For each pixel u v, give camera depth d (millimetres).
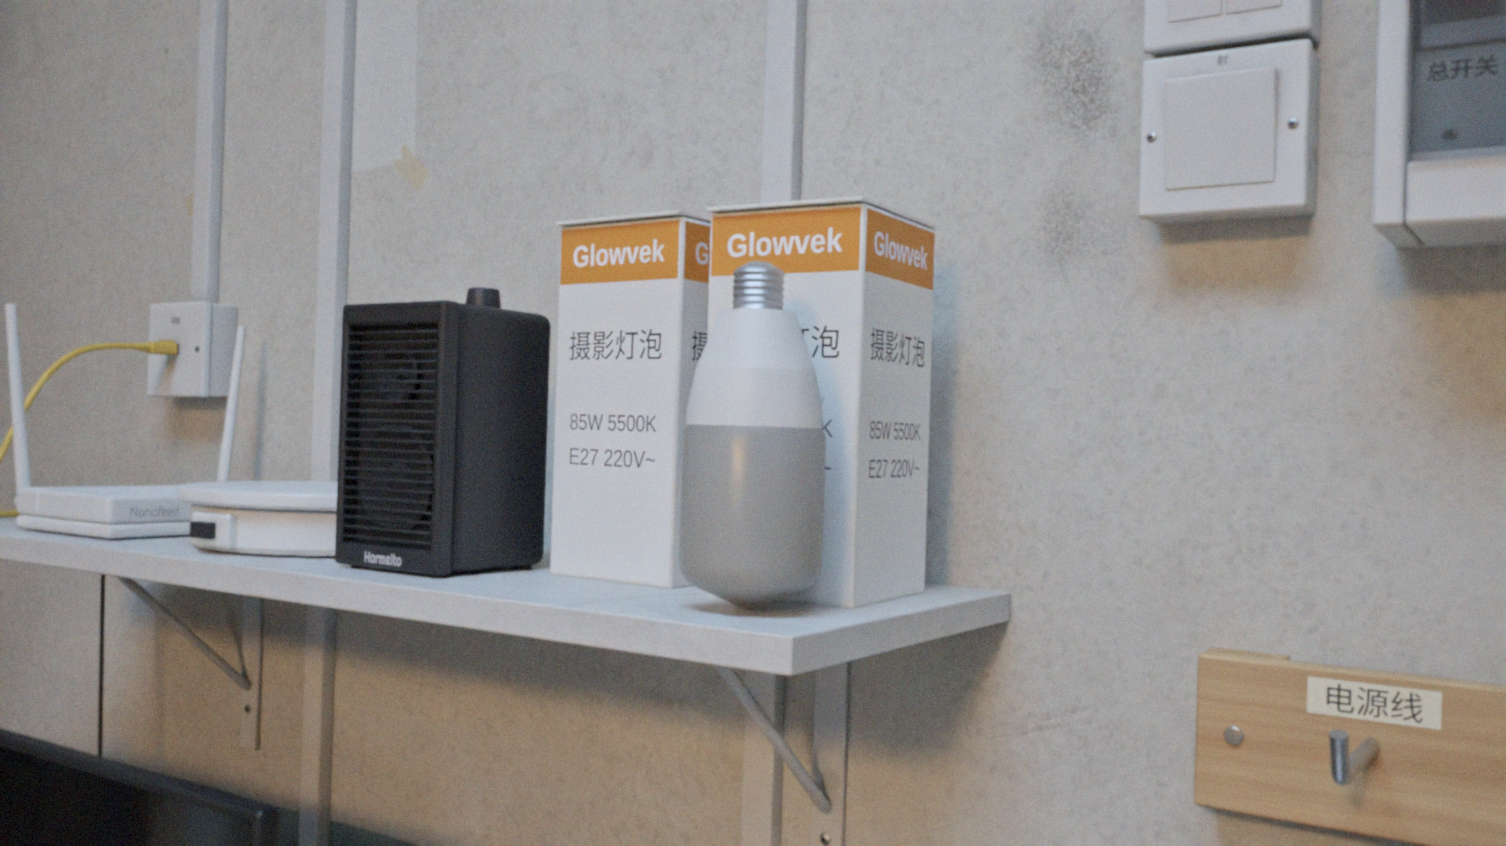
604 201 972
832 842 848
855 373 686
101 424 1330
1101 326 763
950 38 820
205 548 895
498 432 791
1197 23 702
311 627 1122
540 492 823
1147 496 746
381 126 1108
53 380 1381
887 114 843
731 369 635
